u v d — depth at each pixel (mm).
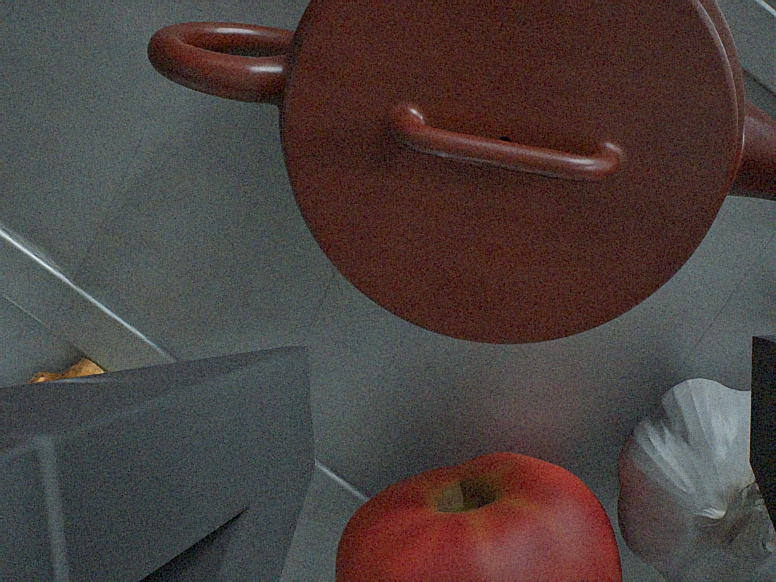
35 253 351
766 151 276
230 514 93
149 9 327
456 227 277
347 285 343
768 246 328
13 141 342
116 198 343
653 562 321
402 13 264
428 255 280
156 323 353
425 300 284
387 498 324
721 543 304
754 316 334
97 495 71
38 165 343
